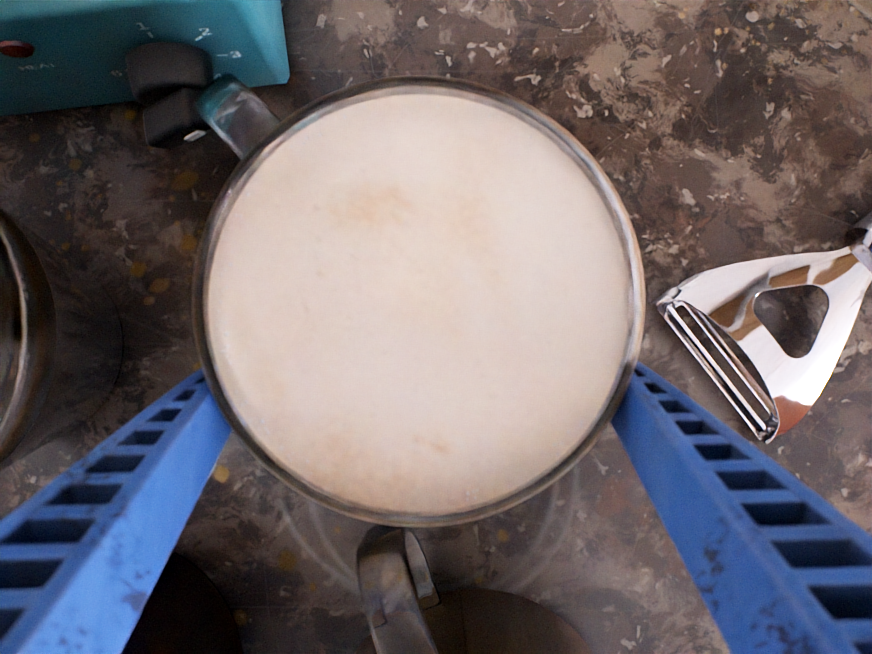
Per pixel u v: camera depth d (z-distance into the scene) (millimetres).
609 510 239
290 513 236
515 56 244
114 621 100
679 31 246
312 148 154
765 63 246
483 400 152
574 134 244
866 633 81
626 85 245
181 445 129
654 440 135
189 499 133
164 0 178
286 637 235
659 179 244
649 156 244
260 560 235
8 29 181
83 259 238
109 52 199
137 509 109
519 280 154
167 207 239
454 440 152
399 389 152
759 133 246
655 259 243
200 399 143
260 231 153
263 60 216
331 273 151
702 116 245
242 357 150
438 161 154
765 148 245
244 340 150
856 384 243
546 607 237
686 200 244
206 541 235
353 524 237
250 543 236
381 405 152
